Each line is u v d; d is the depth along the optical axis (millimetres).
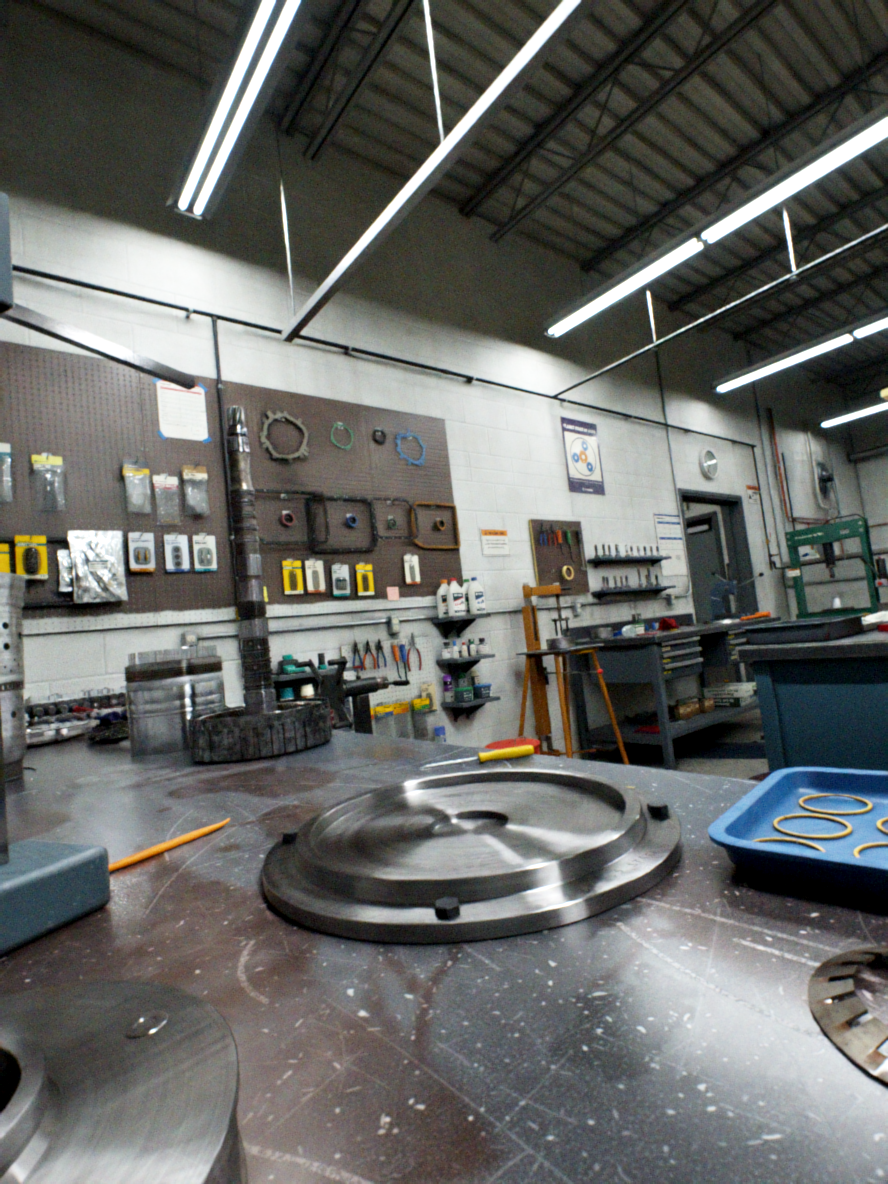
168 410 2823
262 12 1982
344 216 3637
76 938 353
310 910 332
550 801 478
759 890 318
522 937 297
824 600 6496
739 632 4497
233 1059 179
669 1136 176
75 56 2793
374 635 3383
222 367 3038
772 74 3510
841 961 243
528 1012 239
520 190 3869
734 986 241
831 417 7504
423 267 3988
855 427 8814
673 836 380
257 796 660
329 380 3419
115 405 2685
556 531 4414
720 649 4387
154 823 594
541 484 4437
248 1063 227
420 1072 213
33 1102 155
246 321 3084
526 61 1481
